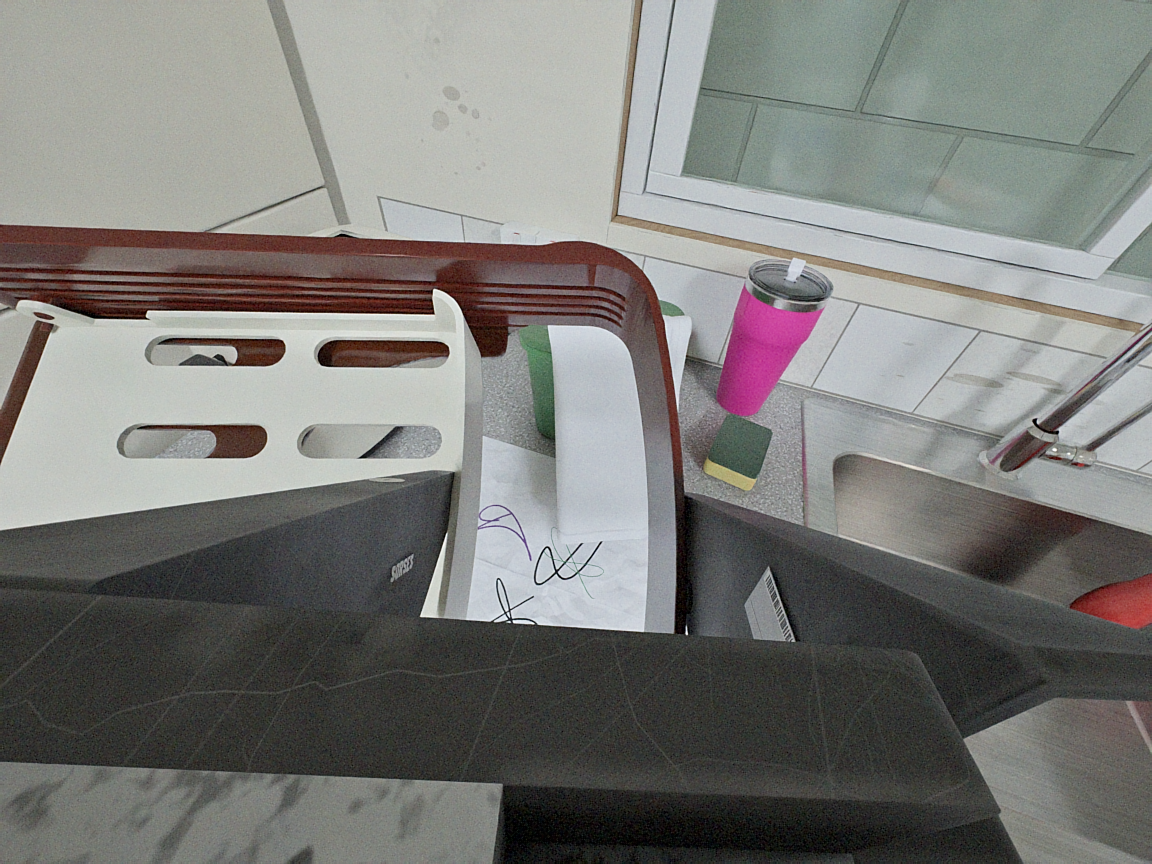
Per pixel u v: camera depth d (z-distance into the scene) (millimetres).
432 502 102
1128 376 556
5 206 399
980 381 616
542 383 515
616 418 419
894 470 615
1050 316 545
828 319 626
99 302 149
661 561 124
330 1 559
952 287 581
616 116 544
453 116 605
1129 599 508
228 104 543
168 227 520
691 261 634
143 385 149
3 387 429
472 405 137
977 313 563
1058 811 487
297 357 154
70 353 151
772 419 652
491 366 685
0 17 368
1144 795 504
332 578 58
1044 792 498
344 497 65
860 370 661
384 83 605
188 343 160
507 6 506
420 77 585
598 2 479
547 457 563
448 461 146
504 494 518
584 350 389
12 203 402
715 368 729
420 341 166
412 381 153
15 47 379
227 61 530
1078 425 614
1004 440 591
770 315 519
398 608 85
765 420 649
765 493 552
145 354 152
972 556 664
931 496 622
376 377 153
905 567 55
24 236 122
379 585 74
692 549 107
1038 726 545
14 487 138
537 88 551
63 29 402
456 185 669
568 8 491
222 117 541
